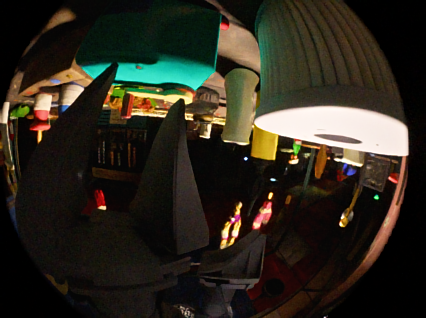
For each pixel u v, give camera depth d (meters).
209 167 5.187
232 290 0.107
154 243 0.064
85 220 0.059
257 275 0.107
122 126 2.485
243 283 0.099
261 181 0.217
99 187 2.757
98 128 2.341
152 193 0.060
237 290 0.794
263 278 0.929
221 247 0.899
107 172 2.506
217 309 0.083
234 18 0.060
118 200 2.467
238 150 5.034
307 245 1.285
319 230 1.585
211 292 0.109
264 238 0.143
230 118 0.168
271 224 2.191
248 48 0.099
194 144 5.684
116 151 4.009
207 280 0.121
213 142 4.945
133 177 2.711
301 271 0.816
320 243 0.848
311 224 1.863
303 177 5.988
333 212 2.077
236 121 0.161
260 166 0.220
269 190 4.471
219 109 0.442
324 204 2.688
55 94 0.067
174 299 0.632
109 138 2.638
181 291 0.767
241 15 0.054
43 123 0.059
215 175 4.768
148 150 5.209
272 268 1.075
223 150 4.863
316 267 0.731
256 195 0.224
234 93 0.160
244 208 2.976
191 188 0.052
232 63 0.138
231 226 2.243
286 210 1.056
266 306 0.445
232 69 0.155
